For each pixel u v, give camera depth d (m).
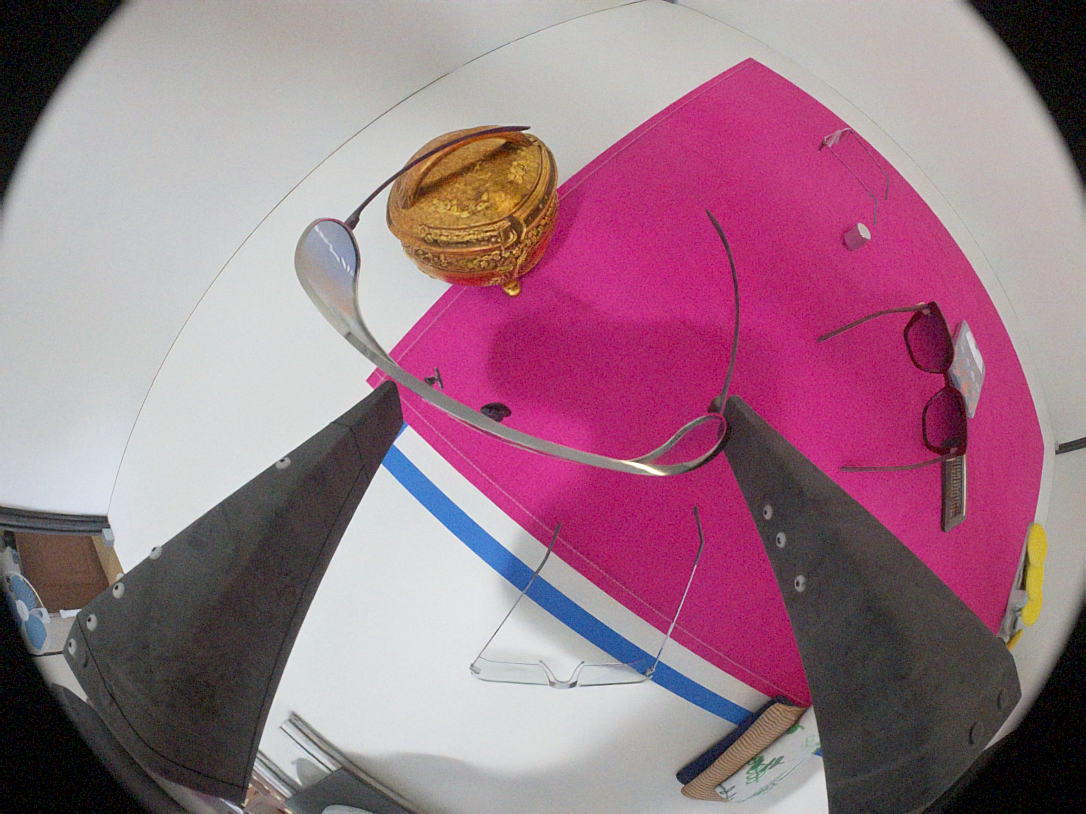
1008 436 0.226
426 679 0.202
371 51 0.227
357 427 0.084
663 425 0.238
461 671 0.205
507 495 0.229
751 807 0.155
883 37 0.177
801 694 0.189
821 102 0.336
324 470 0.070
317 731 0.183
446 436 0.237
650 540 0.223
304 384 0.246
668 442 0.130
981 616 0.172
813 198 0.283
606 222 0.269
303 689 0.194
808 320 0.254
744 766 0.154
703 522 0.224
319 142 0.272
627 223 0.269
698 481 0.230
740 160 0.289
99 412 0.179
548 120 0.298
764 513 0.075
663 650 0.207
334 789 0.146
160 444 0.234
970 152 0.194
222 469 0.231
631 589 0.216
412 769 0.180
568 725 0.195
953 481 0.215
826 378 0.244
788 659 0.198
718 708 0.193
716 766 0.160
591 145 0.290
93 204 0.088
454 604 0.215
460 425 0.238
